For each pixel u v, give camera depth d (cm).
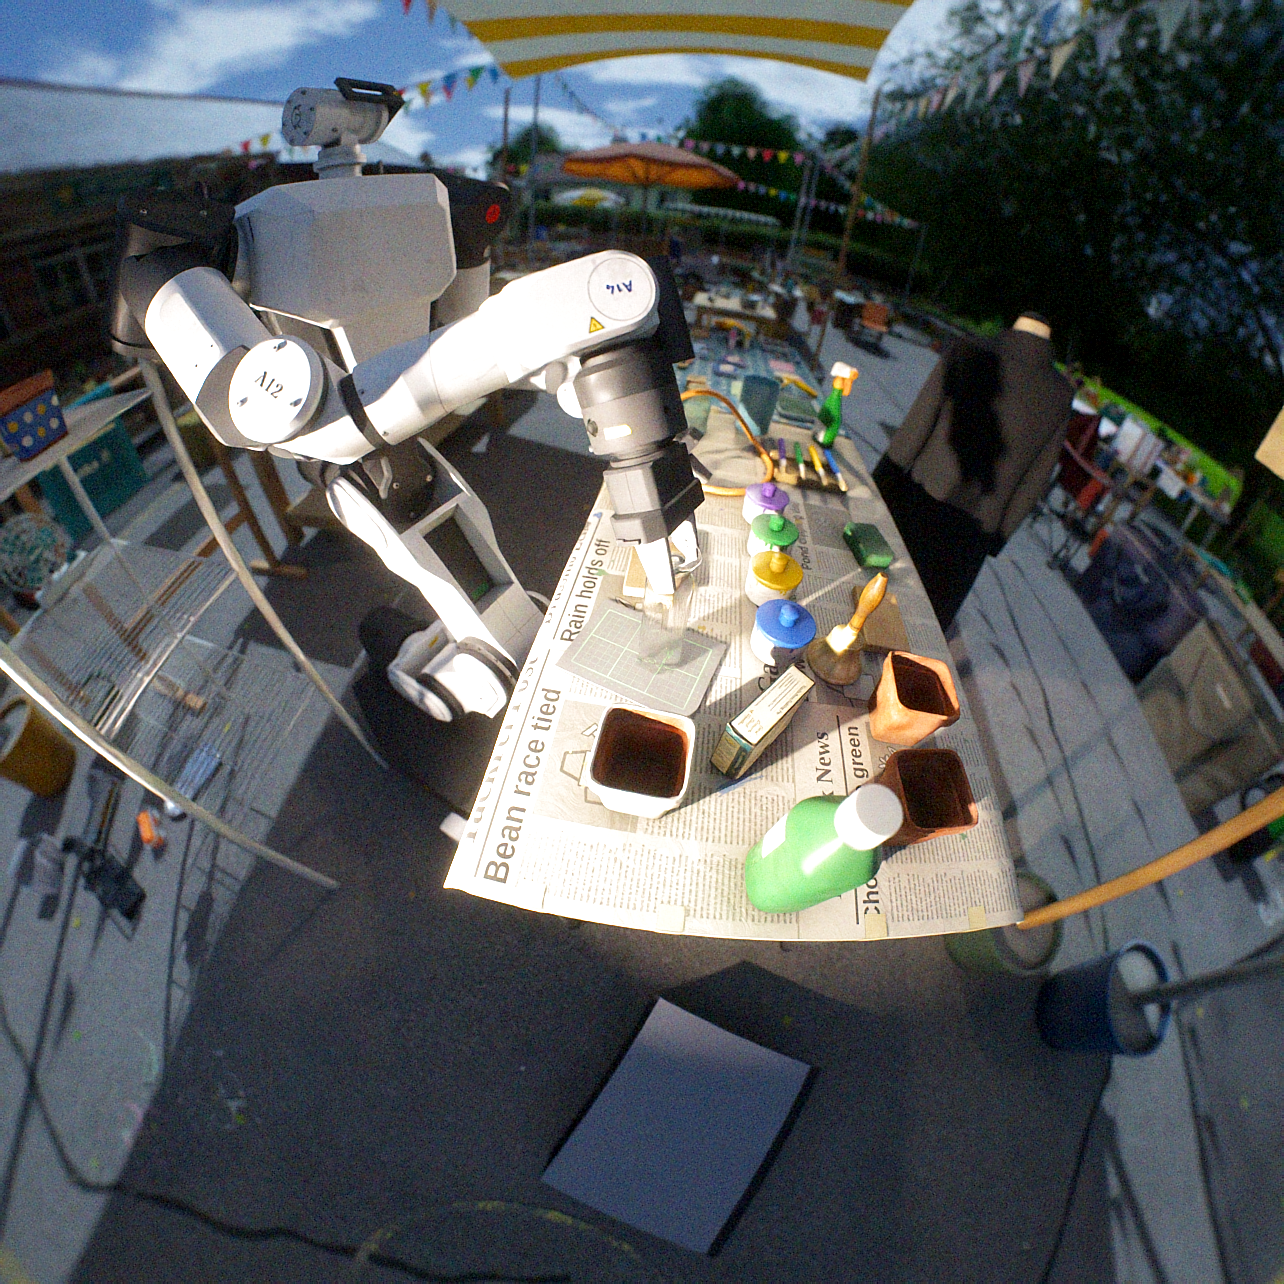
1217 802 97.1
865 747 49.7
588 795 42.7
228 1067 41.7
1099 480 179.8
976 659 161.3
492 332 27.6
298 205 23.8
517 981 76.8
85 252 158.2
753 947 87.6
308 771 100.8
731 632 60.6
